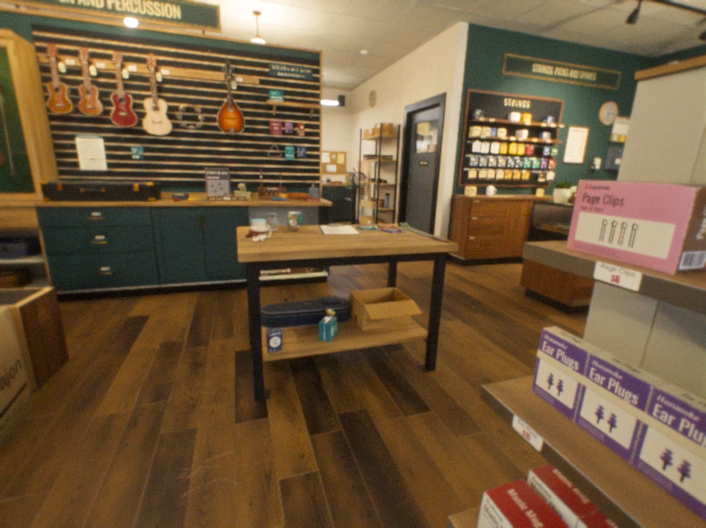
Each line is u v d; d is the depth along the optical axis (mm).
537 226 3432
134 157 3256
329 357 2269
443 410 1795
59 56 2962
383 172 6440
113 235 2980
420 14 3972
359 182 6686
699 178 537
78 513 1213
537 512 631
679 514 428
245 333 2562
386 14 3995
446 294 3512
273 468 1419
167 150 3369
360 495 1312
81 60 2940
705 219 427
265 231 1846
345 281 3827
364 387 1966
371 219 6380
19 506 1232
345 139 8107
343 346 1984
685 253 433
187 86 3289
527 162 4758
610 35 4396
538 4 3657
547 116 4795
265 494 1305
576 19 3969
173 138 3371
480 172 4544
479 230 4461
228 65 3295
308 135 3739
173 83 3249
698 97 533
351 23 4269
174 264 3189
